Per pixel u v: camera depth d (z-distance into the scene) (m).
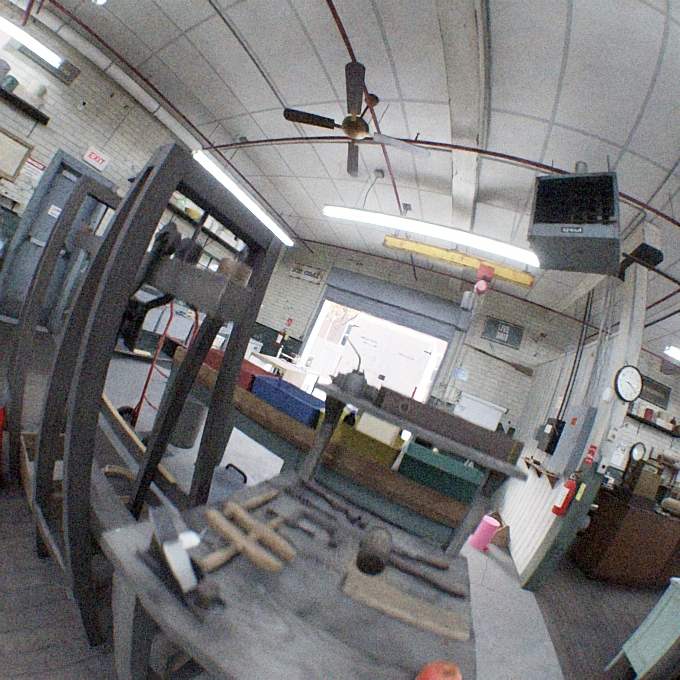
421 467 0.937
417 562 0.614
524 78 1.123
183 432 2.008
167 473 0.967
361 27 1.237
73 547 0.388
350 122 1.805
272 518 0.620
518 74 1.119
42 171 1.775
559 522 1.531
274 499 0.713
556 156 1.571
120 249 0.460
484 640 0.891
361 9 1.084
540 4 0.556
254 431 1.189
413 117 1.951
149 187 0.474
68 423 0.423
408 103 1.820
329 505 0.798
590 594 1.246
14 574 0.346
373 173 2.983
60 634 0.286
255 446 2.757
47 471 0.538
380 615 0.391
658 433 2.730
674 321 2.101
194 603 0.284
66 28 0.868
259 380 1.261
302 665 0.239
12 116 1.111
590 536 1.921
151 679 0.342
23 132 1.340
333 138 2.206
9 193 1.527
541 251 1.550
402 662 0.273
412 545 0.700
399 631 0.352
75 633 0.335
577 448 1.771
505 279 2.759
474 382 4.271
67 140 1.861
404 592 0.478
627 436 3.020
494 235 3.065
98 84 1.781
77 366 0.439
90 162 2.210
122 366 2.988
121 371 2.829
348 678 0.228
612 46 0.499
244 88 2.161
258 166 3.702
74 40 1.069
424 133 2.082
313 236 5.756
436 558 0.621
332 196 3.872
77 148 2.018
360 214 2.854
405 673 0.247
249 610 0.320
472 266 2.926
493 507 3.176
